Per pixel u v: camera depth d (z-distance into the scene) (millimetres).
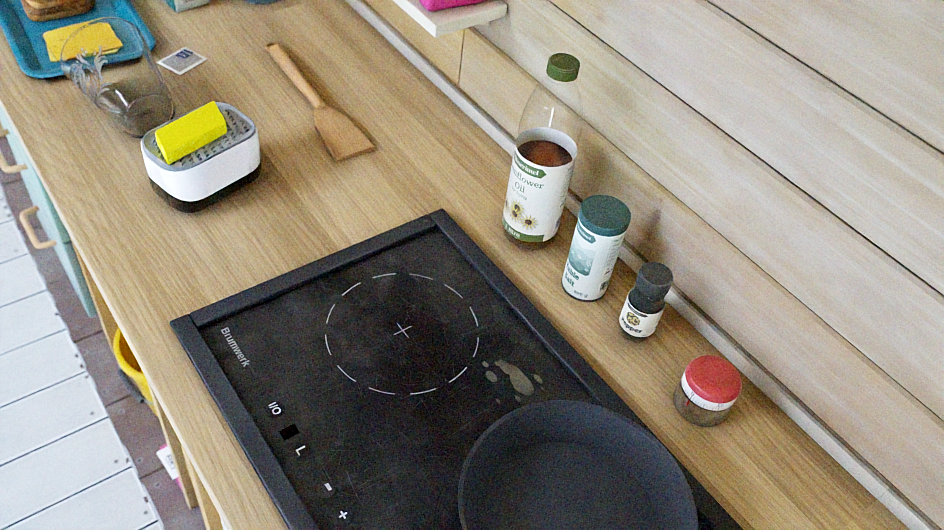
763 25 788
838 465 911
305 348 946
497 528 815
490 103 1226
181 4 1389
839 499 882
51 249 2022
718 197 920
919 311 766
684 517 806
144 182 1111
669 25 884
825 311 857
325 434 873
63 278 1967
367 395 911
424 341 969
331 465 849
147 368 913
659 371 976
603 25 967
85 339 1853
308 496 824
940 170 699
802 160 810
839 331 851
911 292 765
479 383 936
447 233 1082
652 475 853
